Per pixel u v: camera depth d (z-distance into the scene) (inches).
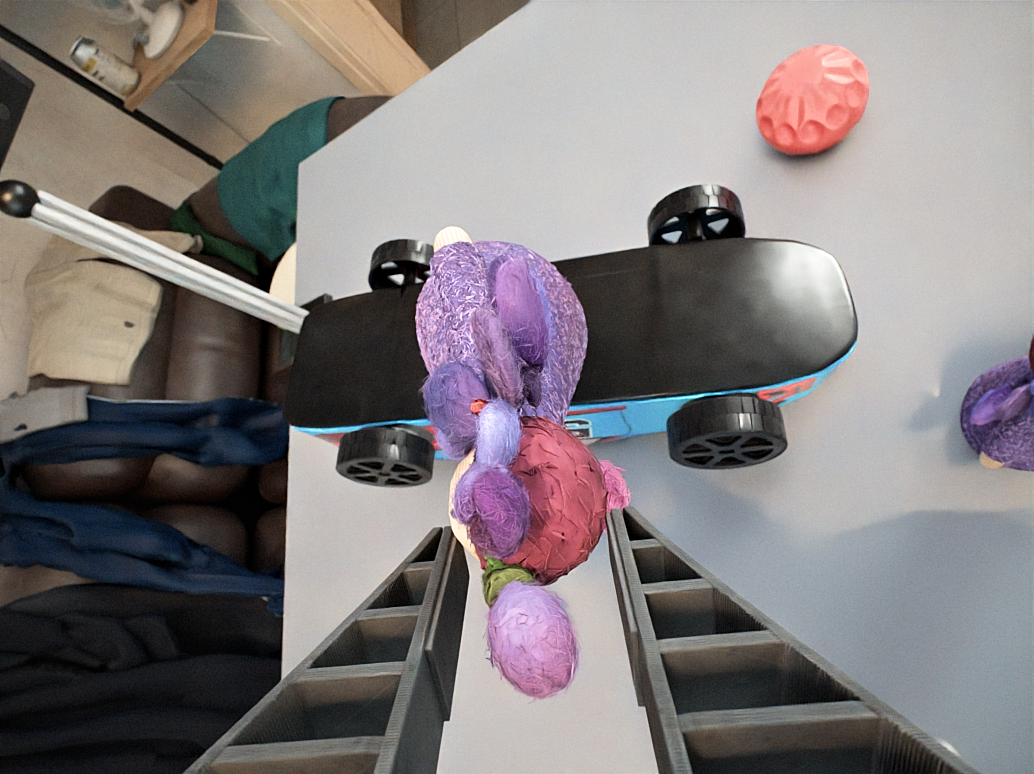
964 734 10.93
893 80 14.70
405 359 14.53
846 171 14.76
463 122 23.49
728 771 2.42
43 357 42.44
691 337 12.61
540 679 3.05
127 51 53.19
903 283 13.41
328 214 27.11
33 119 55.71
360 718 2.99
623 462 16.02
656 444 15.64
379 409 14.10
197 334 47.88
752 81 16.86
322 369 15.29
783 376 11.76
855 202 14.45
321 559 21.49
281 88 58.38
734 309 12.67
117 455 40.69
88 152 59.48
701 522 14.49
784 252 13.02
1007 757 10.54
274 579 40.51
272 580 40.41
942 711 11.18
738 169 16.39
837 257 14.35
